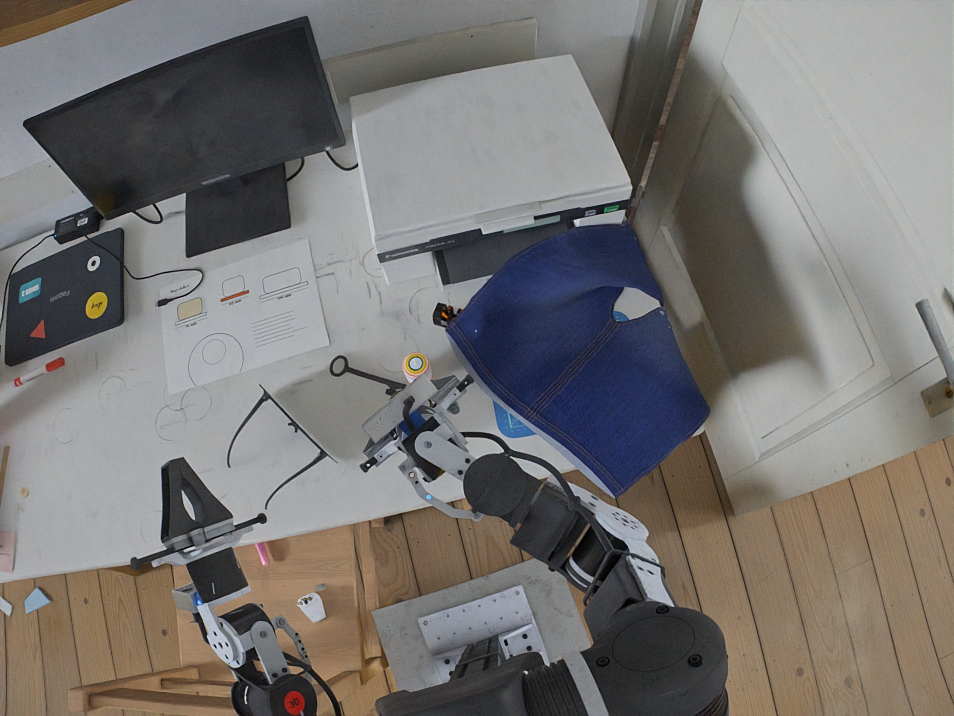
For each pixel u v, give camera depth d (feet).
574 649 3.513
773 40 2.889
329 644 3.606
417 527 5.298
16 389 3.214
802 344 3.591
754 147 3.480
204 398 3.181
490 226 3.032
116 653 4.836
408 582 5.134
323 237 3.502
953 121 1.912
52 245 3.574
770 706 4.630
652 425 3.077
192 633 3.607
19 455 3.065
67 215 3.675
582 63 3.810
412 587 5.119
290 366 3.235
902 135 2.220
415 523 5.310
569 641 3.532
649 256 5.737
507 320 3.178
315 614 3.619
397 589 5.113
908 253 2.428
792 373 3.796
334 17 3.002
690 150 4.299
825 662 4.735
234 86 2.676
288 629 1.978
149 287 3.426
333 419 3.133
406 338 3.278
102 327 3.284
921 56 1.951
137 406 3.169
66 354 3.288
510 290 3.157
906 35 1.983
